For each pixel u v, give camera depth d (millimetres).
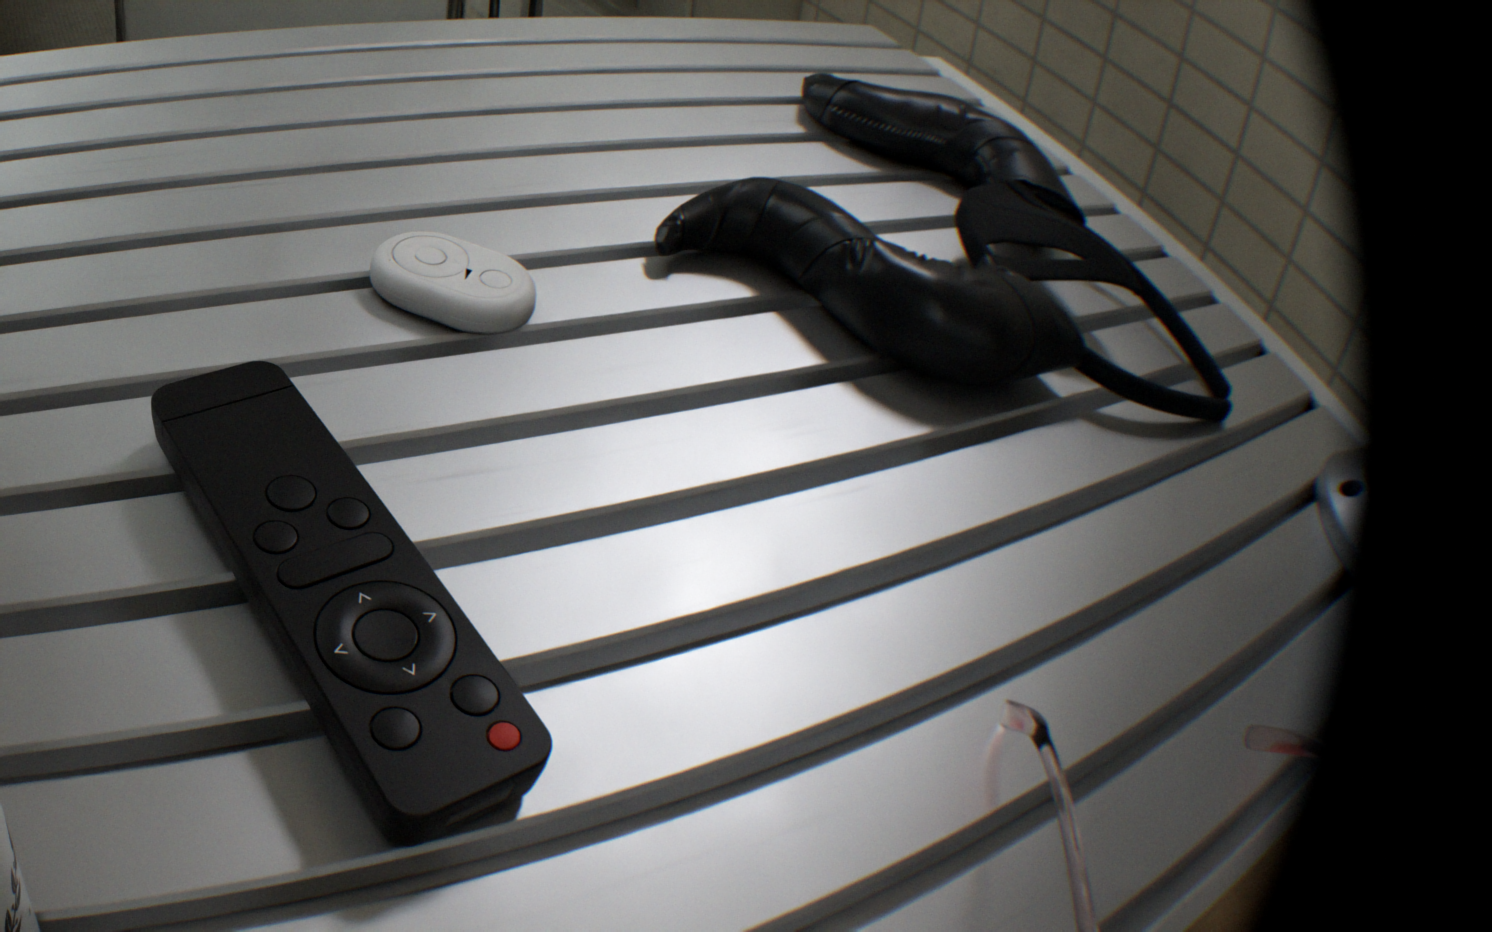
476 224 410
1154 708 199
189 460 290
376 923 202
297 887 215
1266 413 282
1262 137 568
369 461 323
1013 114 515
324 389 337
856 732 229
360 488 277
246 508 275
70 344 363
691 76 528
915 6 1056
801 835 201
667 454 303
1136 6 701
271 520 271
